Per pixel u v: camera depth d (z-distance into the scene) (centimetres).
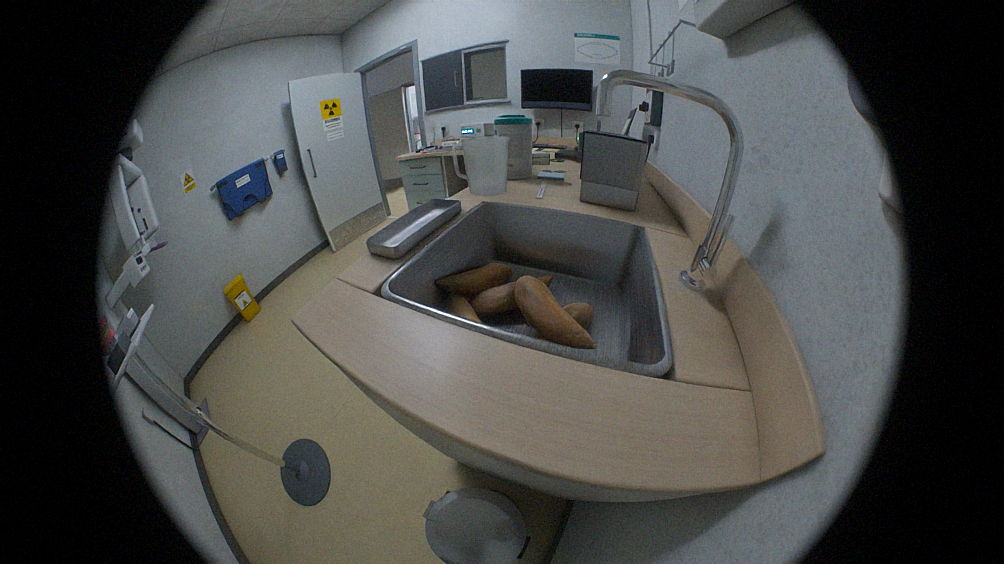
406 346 20.5
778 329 10.8
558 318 31.0
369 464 71.4
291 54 88.4
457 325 23.0
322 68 134.2
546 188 57.9
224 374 85.2
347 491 58.4
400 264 31.7
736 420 11.0
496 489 68.1
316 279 184.1
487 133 152.0
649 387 15.8
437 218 38.7
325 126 158.6
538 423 14.7
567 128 150.5
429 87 159.1
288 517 35.1
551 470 11.9
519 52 120.7
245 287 128.1
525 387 17.2
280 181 154.7
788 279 10.9
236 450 47.9
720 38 10.8
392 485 65.6
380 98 308.2
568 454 12.7
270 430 69.1
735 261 20.3
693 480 8.7
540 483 25.4
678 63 32.4
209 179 73.7
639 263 35.9
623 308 41.8
